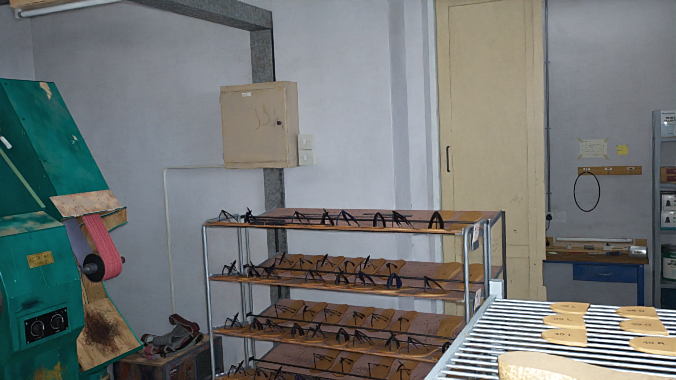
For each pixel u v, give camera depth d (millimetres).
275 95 3391
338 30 3366
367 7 3286
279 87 3390
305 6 3432
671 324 1047
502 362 824
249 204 3738
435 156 3617
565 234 5316
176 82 3868
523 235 3510
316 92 3456
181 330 3583
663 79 4901
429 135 3580
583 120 5168
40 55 4315
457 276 2781
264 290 3755
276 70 3545
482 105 3532
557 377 788
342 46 3366
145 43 3936
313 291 3589
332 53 3394
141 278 4141
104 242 2772
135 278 4163
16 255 2281
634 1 4929
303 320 3008
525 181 3476
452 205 3645
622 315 1086
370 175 3374
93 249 2971
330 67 3407
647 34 4915
